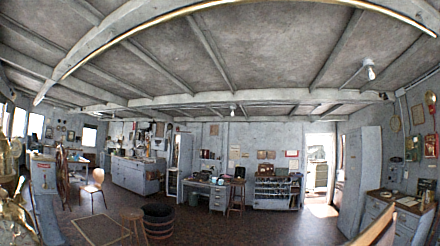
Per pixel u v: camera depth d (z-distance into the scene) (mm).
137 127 5291
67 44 768
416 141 664
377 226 165
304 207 3074
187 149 4060
